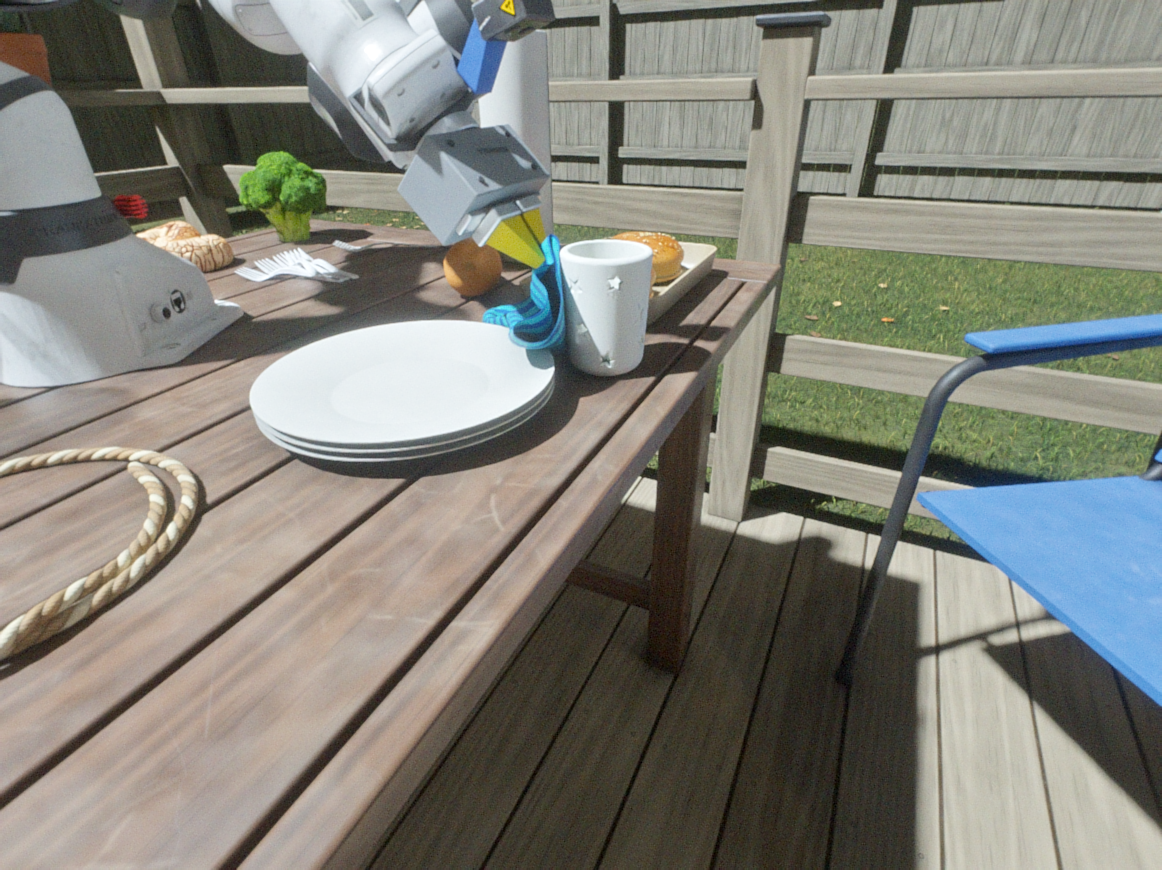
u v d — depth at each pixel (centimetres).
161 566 32.6
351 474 40.1
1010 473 168.4
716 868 86.0
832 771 97.8
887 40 501.7
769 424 198.1
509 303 71.3
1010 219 104.4
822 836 89.5
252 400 43.1
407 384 48.8
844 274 350.1
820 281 338.6
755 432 141.5
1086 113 478.6
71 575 32.1
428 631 28.5
